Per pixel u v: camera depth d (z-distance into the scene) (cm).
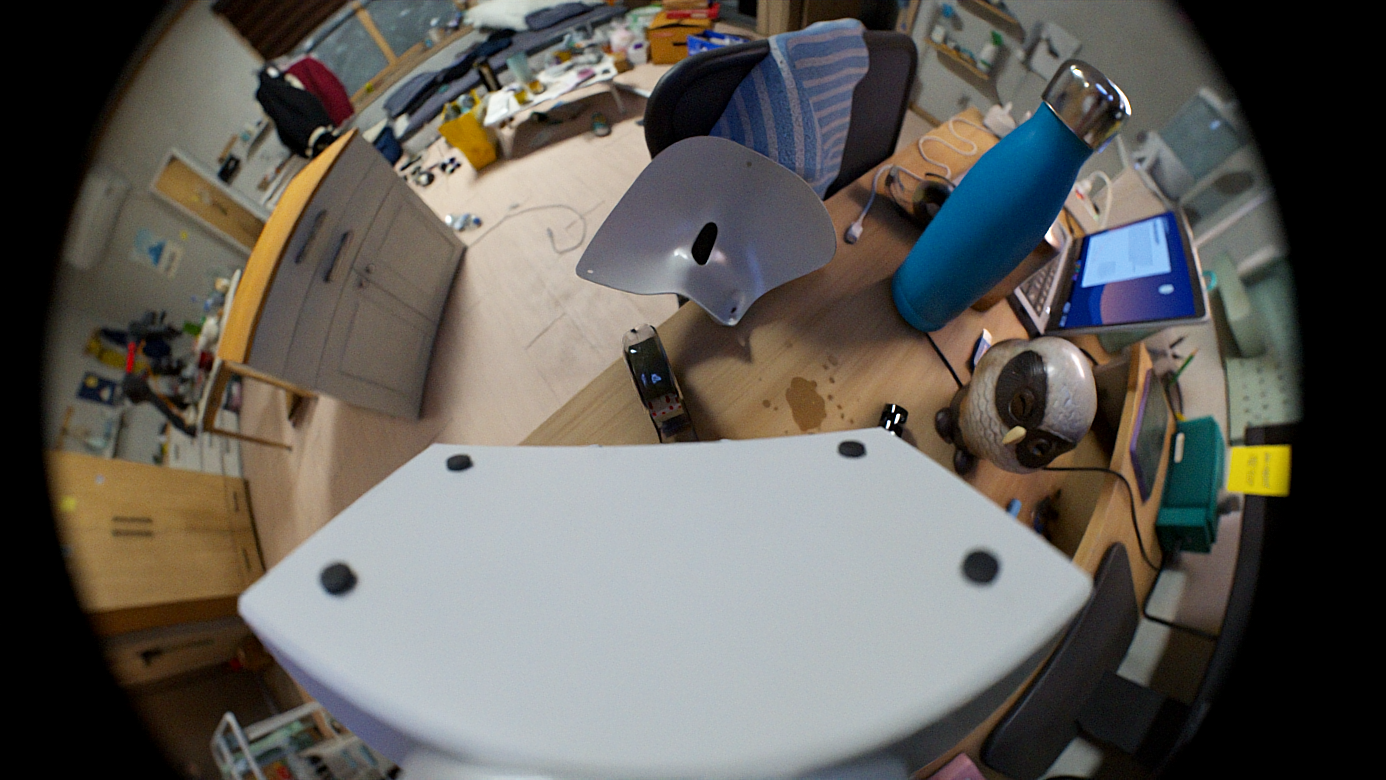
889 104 30.2
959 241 16.1
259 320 40.5
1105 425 20.2
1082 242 22.8
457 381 112.8
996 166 10.6
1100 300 15.9
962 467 22.9
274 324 45.3
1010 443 15.3
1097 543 10.2
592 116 136.5
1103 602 7.6
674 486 5.9
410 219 92.2
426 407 111.9
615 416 28.3
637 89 139.6
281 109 59.5
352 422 115.8
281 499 112.3
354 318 75.9
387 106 147.7
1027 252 12.3
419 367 110.6
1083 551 11.1
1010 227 11.8
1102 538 10.1
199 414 51.3
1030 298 24.6
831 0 122.0
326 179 50.8
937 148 33.4
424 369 113.6
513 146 145.8
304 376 57.6
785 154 22.2
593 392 29.0
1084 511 18.5
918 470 5.4
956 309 20.9
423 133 153.2
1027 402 13.7
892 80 26.1
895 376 26.6
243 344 37.0
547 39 150.5
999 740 6.7
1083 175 34.6
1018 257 13.0
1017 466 15.7
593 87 154.6
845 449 6.4
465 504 5.0
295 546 103.3
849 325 28.2
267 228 53.7
